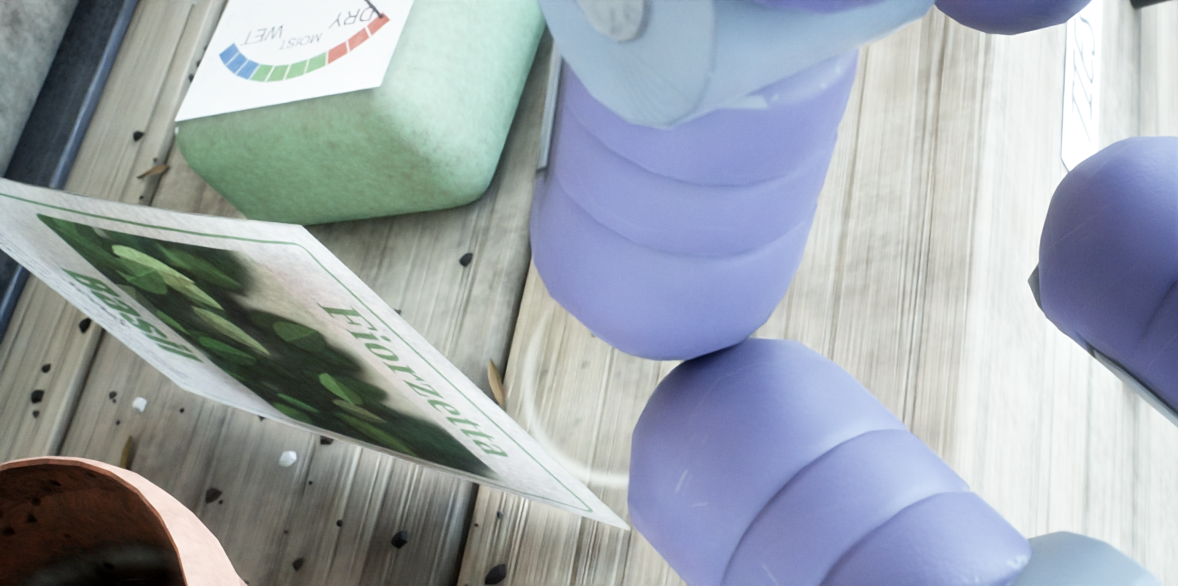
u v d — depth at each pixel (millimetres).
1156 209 149
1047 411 333
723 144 115
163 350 326
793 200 122
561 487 282
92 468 230
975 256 284
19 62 447
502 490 303
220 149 353
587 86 117
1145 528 375
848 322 289
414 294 347
